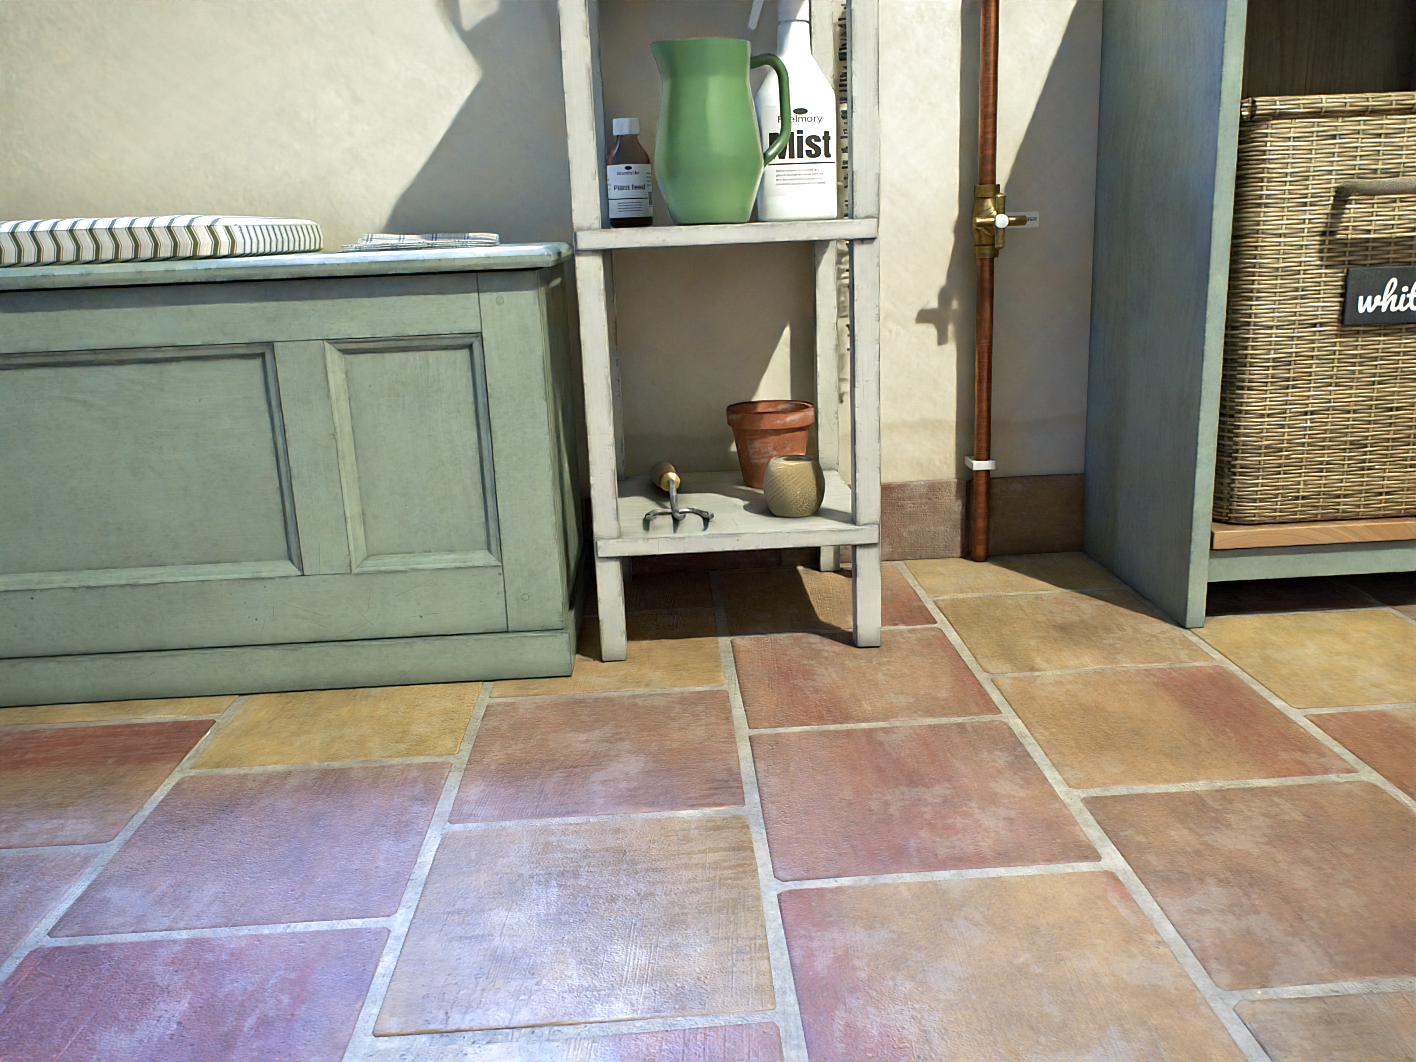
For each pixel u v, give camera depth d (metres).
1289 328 1.256
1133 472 1.450
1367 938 0.760
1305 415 1.284
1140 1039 0.676
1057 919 0.793
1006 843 0.892
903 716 1.125
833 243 1.485
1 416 1.177
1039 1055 0.667
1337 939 0.761
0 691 1.231
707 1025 0.705
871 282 1.207
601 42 1.458
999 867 0.862
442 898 0.848
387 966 0.775
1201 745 1.041
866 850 0.890
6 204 1.471
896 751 1.053
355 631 1.243
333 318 1.161
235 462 1.200
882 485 1.606
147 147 1.462
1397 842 0.872
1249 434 1.288
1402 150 1.211
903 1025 0.696
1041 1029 0.688
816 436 1.559
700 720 1.135
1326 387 1.276
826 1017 0.706
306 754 1.096
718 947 0.778
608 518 1.255
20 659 1.231
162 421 1.186
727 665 1.277
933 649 1.295
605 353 1.212
